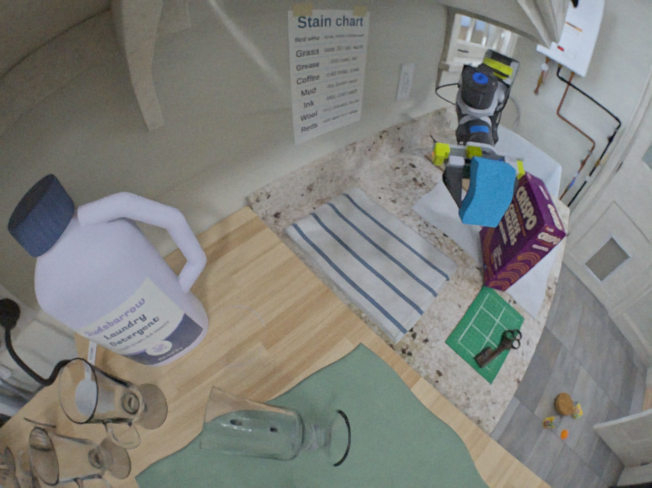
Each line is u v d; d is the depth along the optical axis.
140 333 0.224
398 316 0.434
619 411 0.672
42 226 0.106
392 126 0.679
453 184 0.335
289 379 0.306
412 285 0.474
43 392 0.213
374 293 0.464
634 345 0.942
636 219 0.814
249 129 0.394
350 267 0.499
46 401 0.205
